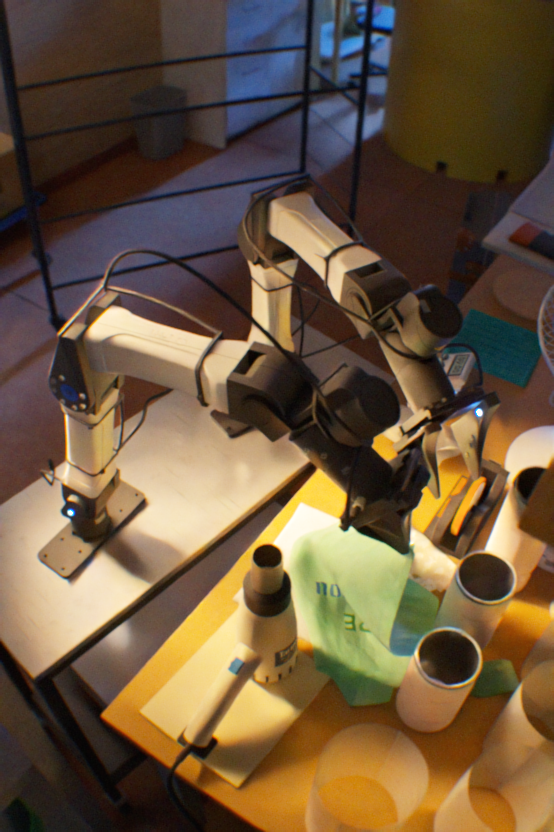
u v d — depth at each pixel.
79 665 1.473
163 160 3.724
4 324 2.750
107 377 0.881
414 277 3.048
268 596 0.800
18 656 1.005
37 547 1.143
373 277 0.921
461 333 1.450
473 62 3.248
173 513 1.206
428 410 0.855
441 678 0.927
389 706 0.915
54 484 1.236
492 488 1.127
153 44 3.570
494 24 3.093
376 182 3.621
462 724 0.897
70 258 3.071
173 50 3.600
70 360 0.822
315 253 0.982
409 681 0.838
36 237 2.396
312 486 1.172
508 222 1.870
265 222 1.042
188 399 1.393
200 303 2.870
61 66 3.140
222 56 2.706
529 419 1.294
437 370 0.893
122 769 1.427
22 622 1.046
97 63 3.318
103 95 3.456
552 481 0.479
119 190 3.492
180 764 0.848
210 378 0.766
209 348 0.784
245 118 3.828
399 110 3.689
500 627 1.000
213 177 3.599
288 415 0.786
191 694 0.909
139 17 3.393
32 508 1.197
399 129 3.749
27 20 2.847
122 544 1.158
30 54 2.956
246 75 3.658
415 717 0.865
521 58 3.204
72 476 1.030
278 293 1.158
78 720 1.482
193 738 0.835
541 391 1.346
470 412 0.908
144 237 3.194
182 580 1.640
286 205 1.013
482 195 2.523
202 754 0.840
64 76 3.185
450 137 3.554
